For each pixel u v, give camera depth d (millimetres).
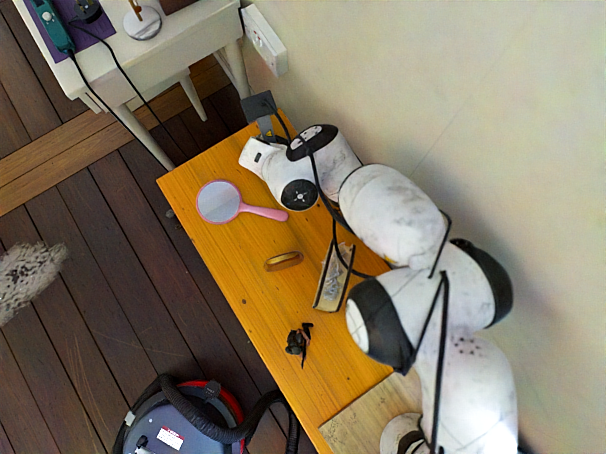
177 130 1686
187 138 1679
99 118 1699
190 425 1162
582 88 328
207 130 1685
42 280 1568
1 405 1481
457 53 436
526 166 439
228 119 1694
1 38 1778
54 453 1448
